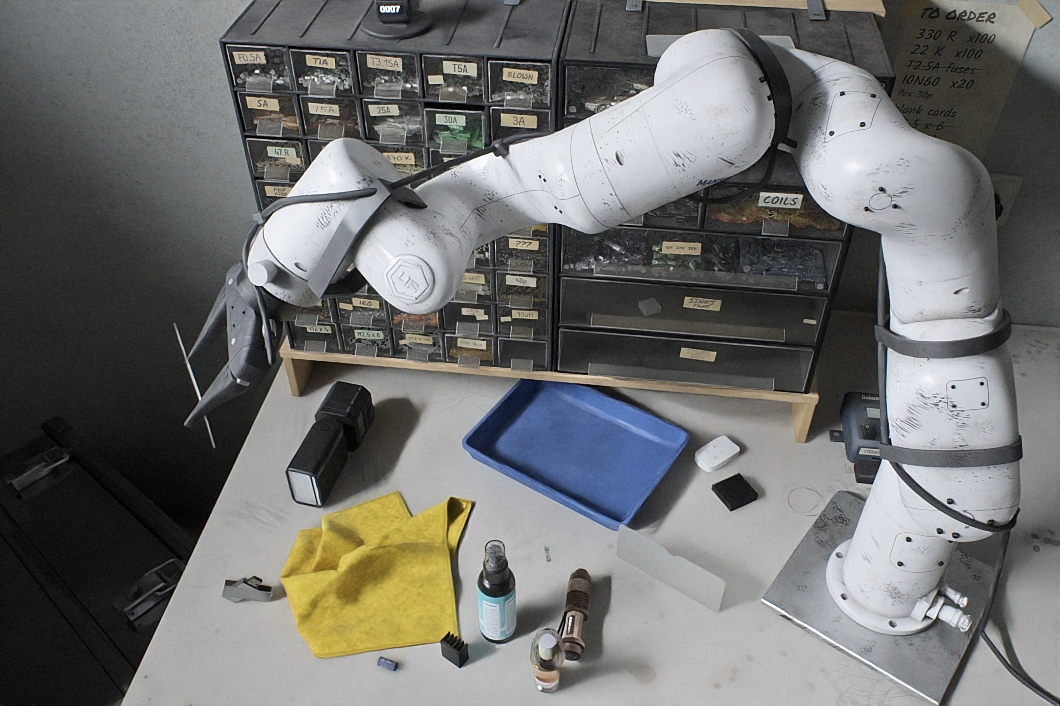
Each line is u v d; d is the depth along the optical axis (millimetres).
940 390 723
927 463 756
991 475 759
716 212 1027
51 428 1719
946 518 799
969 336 739
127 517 1459
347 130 1023
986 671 994
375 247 738
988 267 741
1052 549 1108
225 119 1368
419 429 1251
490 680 988
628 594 1064
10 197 1516
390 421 1262
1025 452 1220
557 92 952
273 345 773
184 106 1362
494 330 1166
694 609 1050
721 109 667
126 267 1585
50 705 1164
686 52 723
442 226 757
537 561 1097
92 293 1636
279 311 801
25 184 1494
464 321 1189
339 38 952
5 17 1303
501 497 1167
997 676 990
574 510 1141
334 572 1027
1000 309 772
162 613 1257
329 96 1058
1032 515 1145
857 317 1419
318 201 737
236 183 1441
